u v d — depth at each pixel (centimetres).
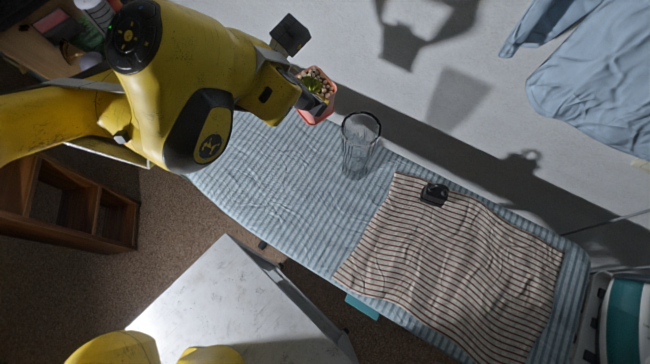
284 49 43.5
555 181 80.9
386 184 77.4
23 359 137.7
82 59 92.1
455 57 65.4
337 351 68.4
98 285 149.7
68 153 176.9
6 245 156.8
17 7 101.9
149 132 31.8
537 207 94.6
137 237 158.7
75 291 148.6
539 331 64.7
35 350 139.0
